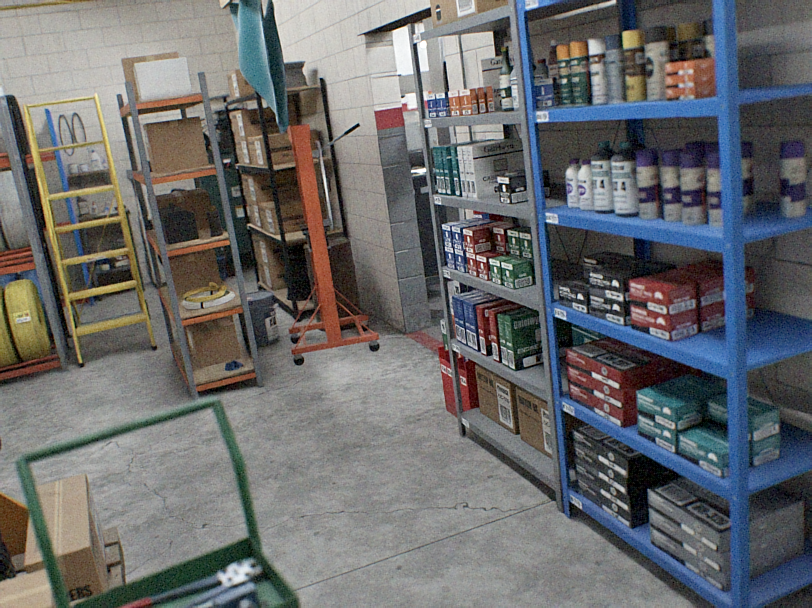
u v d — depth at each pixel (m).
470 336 3.591
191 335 5.176
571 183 2.673
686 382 2.492
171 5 8.618
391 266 5.707
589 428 2.897
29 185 6.665
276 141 6.420
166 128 4.683
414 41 3.385
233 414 4.616
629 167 2.355
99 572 2.551
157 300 8.077
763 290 2.479
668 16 2.595
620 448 2.709
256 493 3.596
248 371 5.008
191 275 5.421
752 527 2.293
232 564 1.645
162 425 4.594
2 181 6.224
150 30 8.586
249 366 5.076
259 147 6.423
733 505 2.131
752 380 2.609
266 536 3.211
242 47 4.792
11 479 4.111
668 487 2.540
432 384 4.656
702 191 2.125
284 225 6.638
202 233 5.093
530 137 2.689
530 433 3.395
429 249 6.605
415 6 4.378
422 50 11.582
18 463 1.517
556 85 2.840
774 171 2.333
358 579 2.832
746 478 2.099
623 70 2.319
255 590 1.492
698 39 2.181
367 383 4.824
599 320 2.566
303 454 3.943
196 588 1.596
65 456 4.325
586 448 2.848
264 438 4.207
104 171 8.533
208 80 8.919
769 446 2.233
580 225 2.529
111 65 8.504
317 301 6.037
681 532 2.421
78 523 2.622
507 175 3.024
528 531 2.987
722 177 1.909
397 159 5.458
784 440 2.354
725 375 2.054
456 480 3.462
